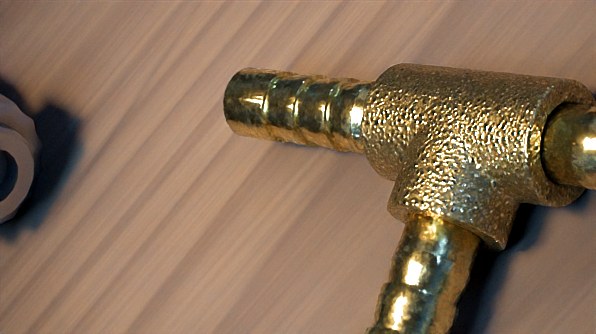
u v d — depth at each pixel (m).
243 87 0.216
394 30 0.220
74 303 0.239
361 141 0.203
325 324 0.208
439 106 0.190
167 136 0.241
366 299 0.205
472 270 0.197
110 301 0.234
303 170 0.221
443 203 0.186
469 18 0.213
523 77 0.188
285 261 0.216
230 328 0.217
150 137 0.243
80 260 0.242
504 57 0.207
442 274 0.187
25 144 0.244
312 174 0.219
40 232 0.250
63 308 0.240
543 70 0.202
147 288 0.230
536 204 0.188
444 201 0.186
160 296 0.228
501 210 0.188
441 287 0.187
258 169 0.226
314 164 0.220
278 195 0.222
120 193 0.242
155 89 0.247
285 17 0.235
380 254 0.206
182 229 0.231
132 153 0.244
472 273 0.196
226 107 0.218
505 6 0.210
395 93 0.195
